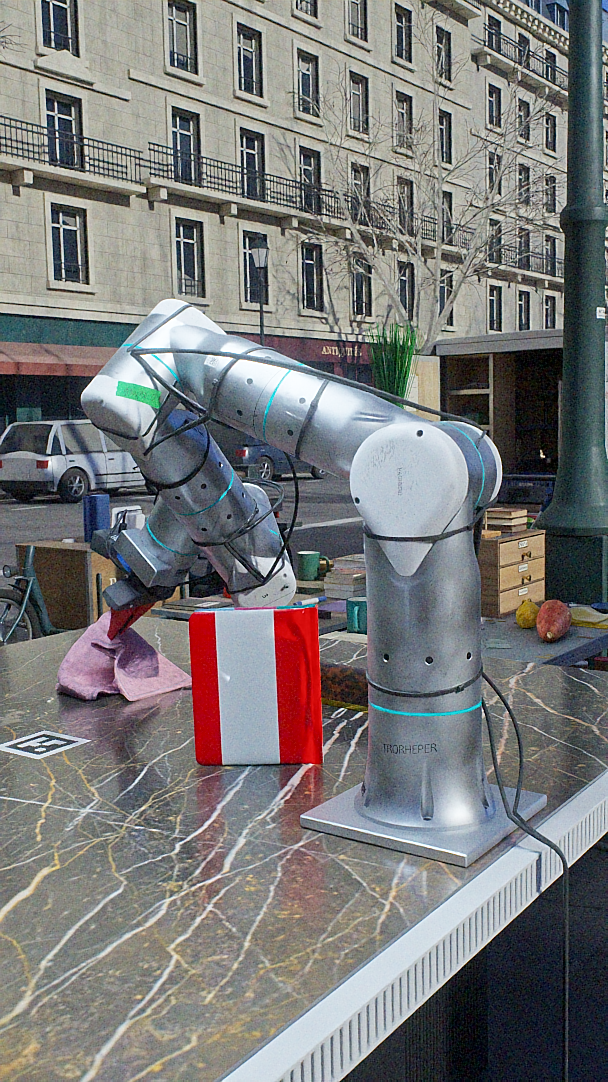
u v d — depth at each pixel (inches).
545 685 69.29
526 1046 69.29
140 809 48.58
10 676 75.32
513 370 359.41
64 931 36.98
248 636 53.64
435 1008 61.15
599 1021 71.95
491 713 63.02
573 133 142.95
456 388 357.61
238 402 49.13
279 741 54.17
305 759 54.29
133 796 50.31
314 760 54.37
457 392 355.69
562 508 146.70
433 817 43.85
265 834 45.28
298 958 34.74
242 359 46.37
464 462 43.03
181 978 33.65
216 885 40.38
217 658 53.83
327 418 47.41
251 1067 29.11
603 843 122.93
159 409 51.34
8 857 43.48
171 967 34.35
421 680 43.77
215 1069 28.86
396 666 44.11
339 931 36.51
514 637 105.28
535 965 97.57
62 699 68.60
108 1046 30.05
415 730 44.05
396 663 44.10
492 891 39.59
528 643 102.32
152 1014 31.63
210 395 49.80
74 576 205.74
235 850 43.65
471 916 38.12
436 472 42.03
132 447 52.45
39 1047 30.08
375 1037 33.13
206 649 53.81
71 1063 29.29
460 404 365.94
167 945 35.81
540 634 102.16
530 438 395.42
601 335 145.06
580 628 108.96
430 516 42.35
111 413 50.48
